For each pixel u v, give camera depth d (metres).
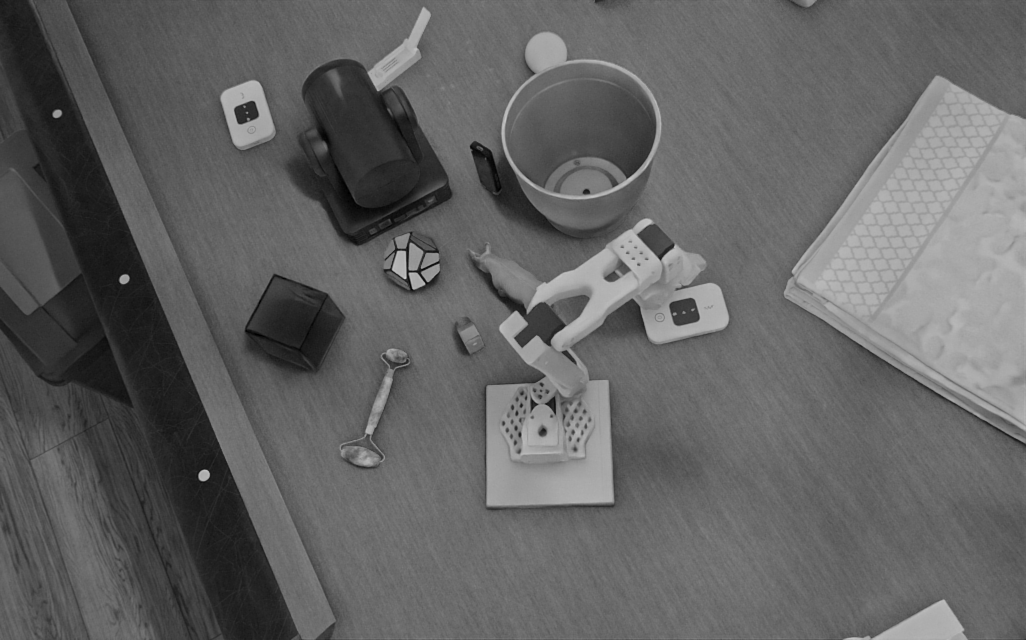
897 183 1.185
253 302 1.286
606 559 1.115
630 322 1.212
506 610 1.109
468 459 1.176
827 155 1.259
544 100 1.198
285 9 1.451
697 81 1.322
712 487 1.129
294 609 1.098
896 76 1.287
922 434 1.121
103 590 1.947
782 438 1.139
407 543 1.150
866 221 1.179
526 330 0.947
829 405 1.146
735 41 1.336
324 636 1.102
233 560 1.127
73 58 1.416
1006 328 1.107
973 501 1.089
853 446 1.126
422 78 1.378
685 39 1.347
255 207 1.337
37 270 1.645
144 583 1.942
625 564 1.111
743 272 1.217
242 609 1.106
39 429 2.088
